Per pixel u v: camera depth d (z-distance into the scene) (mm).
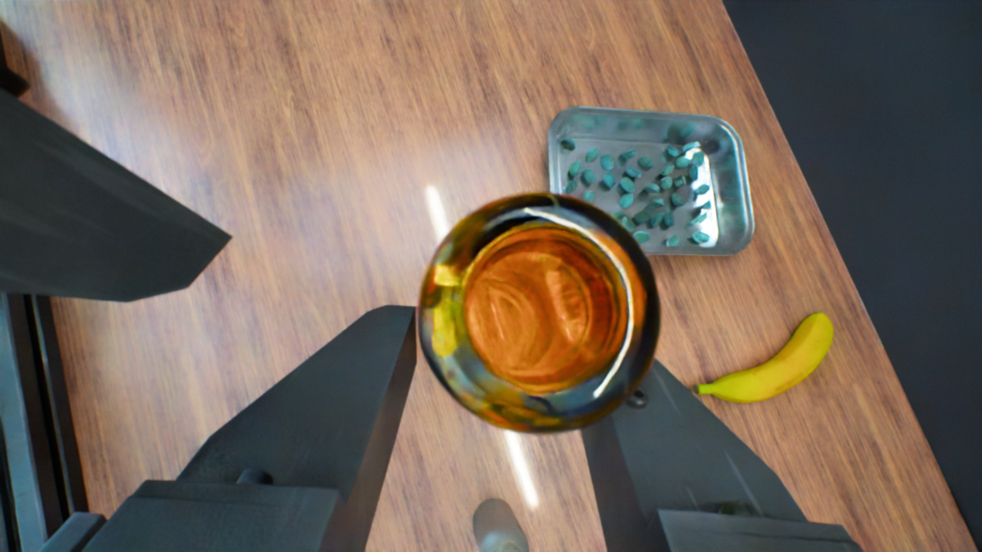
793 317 445
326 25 433
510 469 375
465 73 445
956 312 381
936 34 339
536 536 367
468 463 371
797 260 459
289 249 384
